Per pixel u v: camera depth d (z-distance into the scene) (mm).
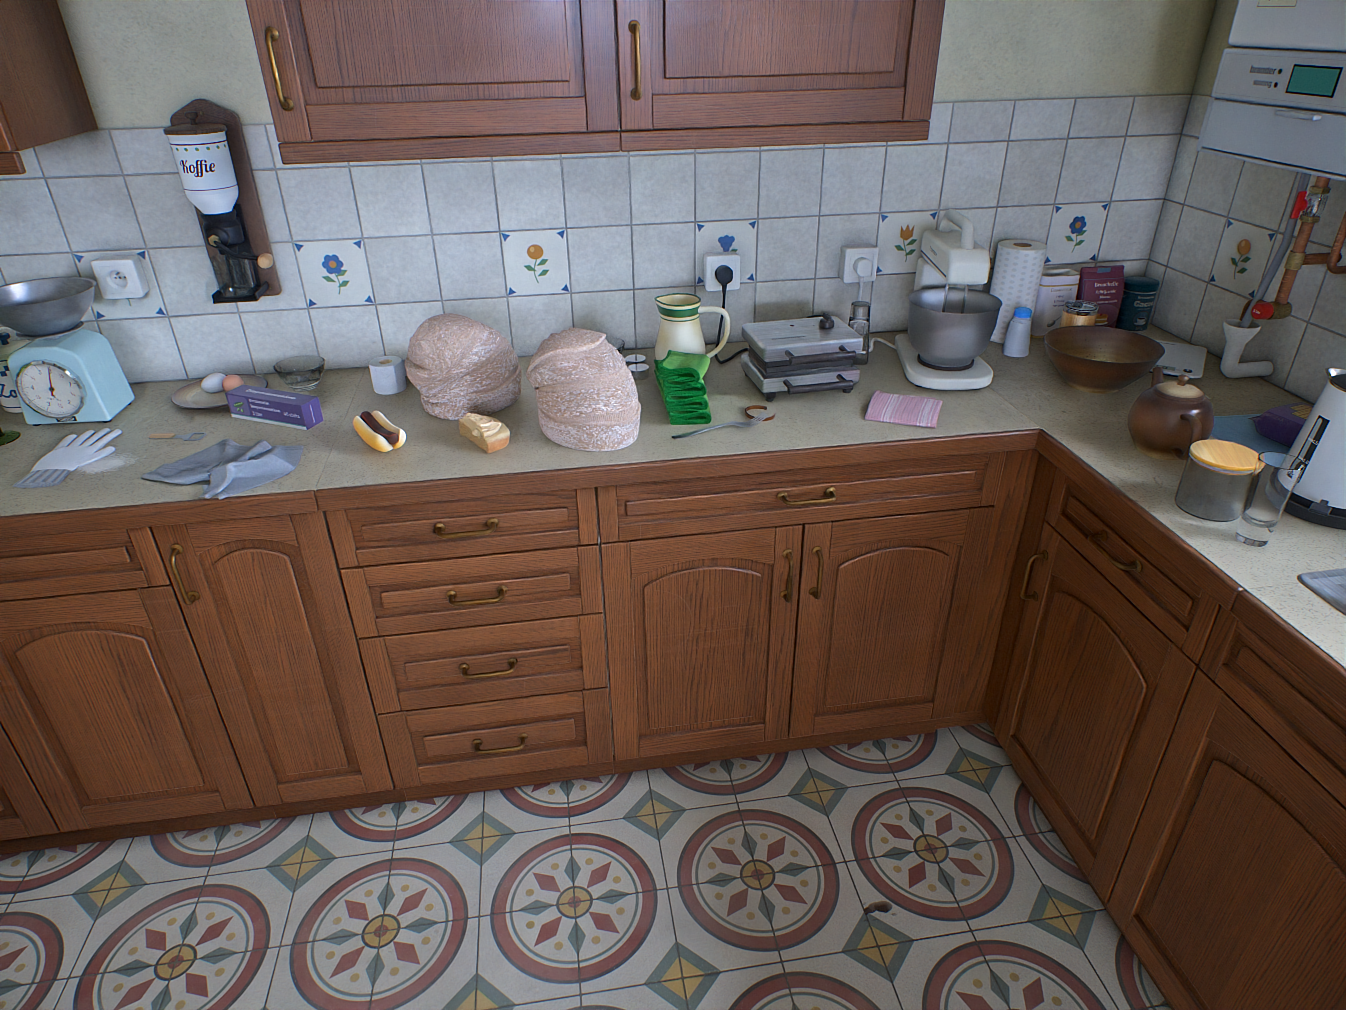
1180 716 1410
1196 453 1377
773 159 1954
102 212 1795
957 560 1878
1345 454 1331
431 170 1854
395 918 1796
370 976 1689
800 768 2133
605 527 1683
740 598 1826
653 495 1676
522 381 1959
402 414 1808
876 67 1579
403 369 1915
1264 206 1854
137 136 1738
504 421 1769
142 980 1689
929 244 1914
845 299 2148
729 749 2145
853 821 1993
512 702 1866
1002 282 2070
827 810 2021
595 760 1992
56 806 1812
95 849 1956
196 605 1626
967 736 2219
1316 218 1622
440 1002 1643
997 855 1908
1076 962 1693
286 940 1757
